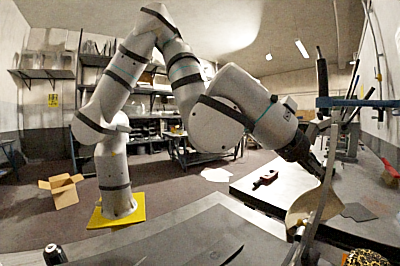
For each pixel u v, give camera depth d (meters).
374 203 0.258
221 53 5.540
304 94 6.589
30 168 2.172
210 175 2.552
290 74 7.093
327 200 0.246
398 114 0.238
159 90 4.108
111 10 2.584
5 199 0.995
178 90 0.343
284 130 0.225
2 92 1.543
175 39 0.396
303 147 0.232
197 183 2.237
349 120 0.645
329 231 0.242
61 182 1.452
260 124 0.237
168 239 0.230
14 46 1.678
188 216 0.353
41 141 2.718
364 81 1.075
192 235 0.243
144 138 4.120
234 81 0.233
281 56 5.371
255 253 0.190
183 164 2.765
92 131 0.336
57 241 0.781
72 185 1.353
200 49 5.189
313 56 4.871
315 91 6.058
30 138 2.516
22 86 2.270
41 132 2.713
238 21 3.358
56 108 2.912
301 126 6.873
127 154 3.810
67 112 3.152
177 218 0.343
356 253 0.109
